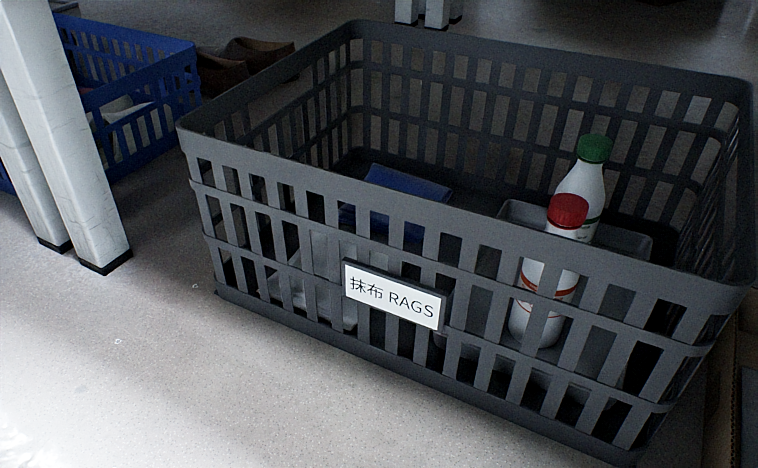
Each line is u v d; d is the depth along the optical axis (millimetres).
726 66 1287
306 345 649
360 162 964
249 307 690
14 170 715
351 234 523
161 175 950
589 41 1431
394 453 541
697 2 1681
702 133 687
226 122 645
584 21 1557
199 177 591
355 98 1182
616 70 696
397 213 480
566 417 563
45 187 731
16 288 734
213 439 556
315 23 1581
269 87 697
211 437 557
